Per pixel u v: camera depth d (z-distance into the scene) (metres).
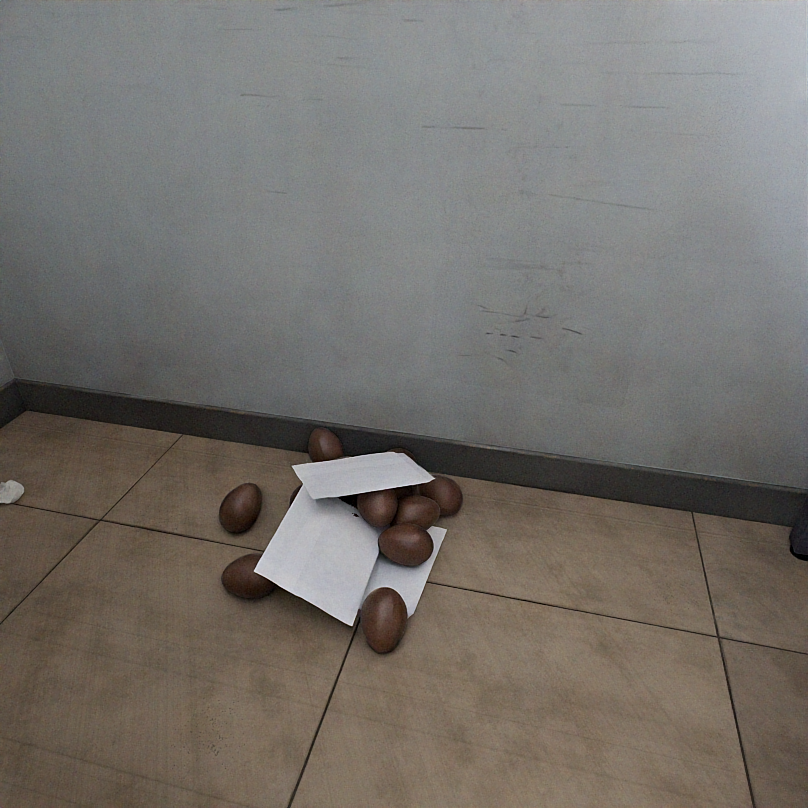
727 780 0.647
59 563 0.903
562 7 0.703
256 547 0.930
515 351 0.937
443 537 0.940
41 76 0.893
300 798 0.632
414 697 0.725
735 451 0.935
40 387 1.205
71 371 1.180
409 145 0.820
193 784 0.643
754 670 0.755
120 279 1.043
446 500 0.955
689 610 0.832
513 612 0.829
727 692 0.731
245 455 1.124
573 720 0.702
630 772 0.654
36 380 1.215
